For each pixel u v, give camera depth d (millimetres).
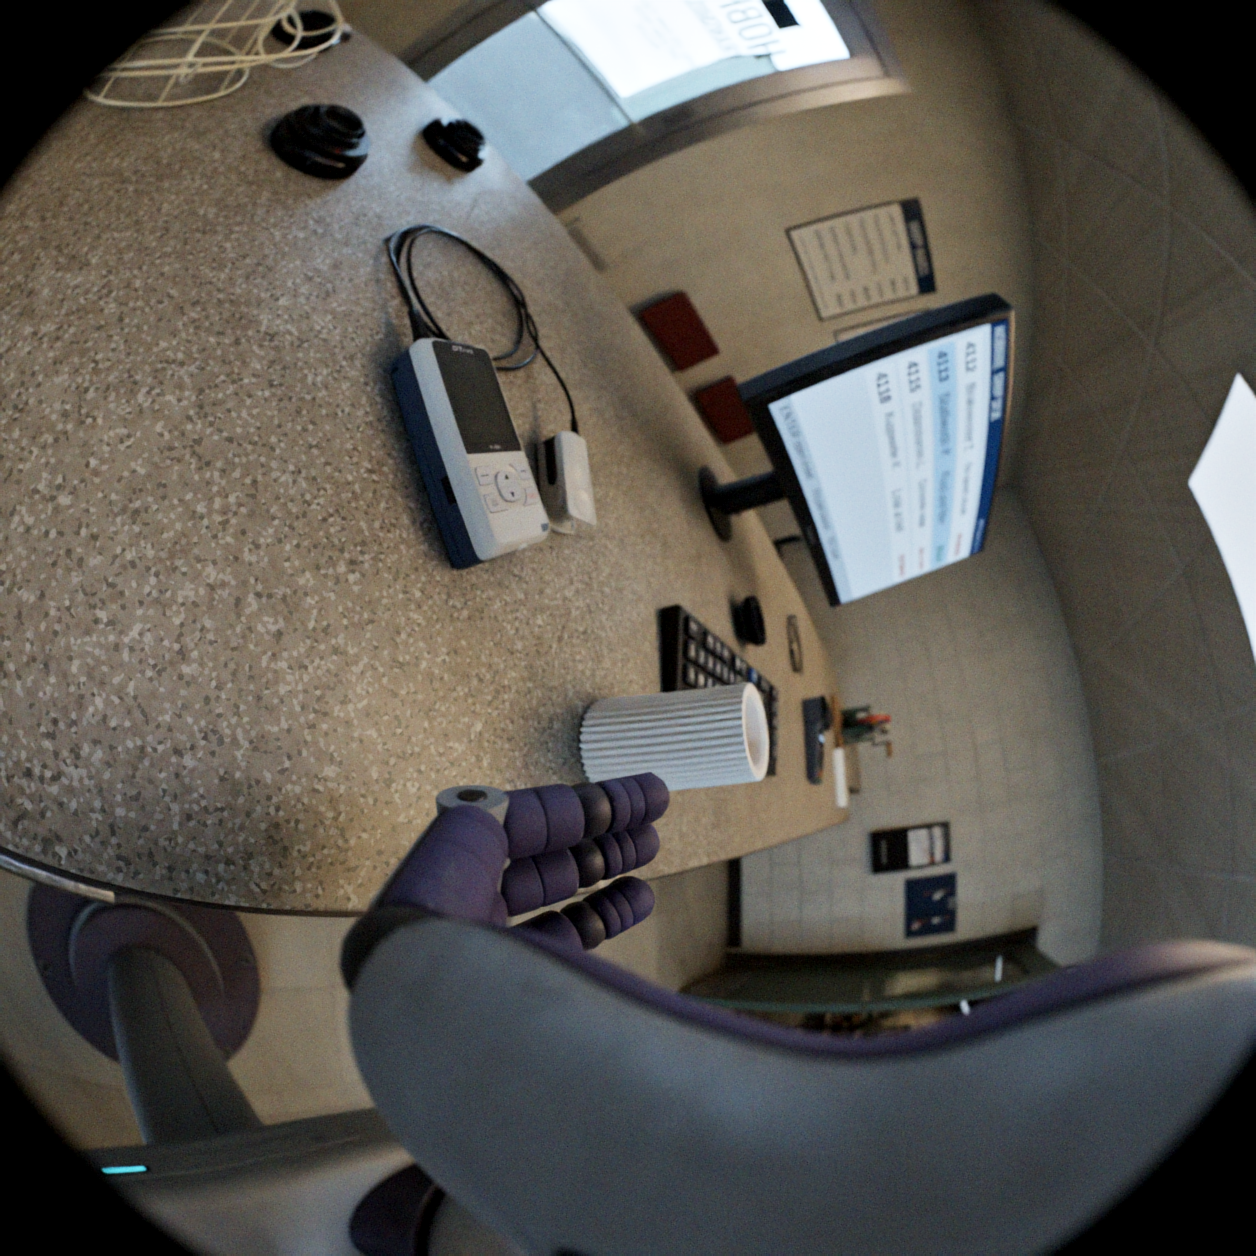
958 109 637
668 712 267
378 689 173
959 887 2087
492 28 576
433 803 184
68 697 66
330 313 167
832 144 998
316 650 152
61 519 66
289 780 131
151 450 96
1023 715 2226
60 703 63
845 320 1799
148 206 63
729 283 1702
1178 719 969
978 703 2428
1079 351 1178
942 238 1253
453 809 89
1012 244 1129
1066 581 2098
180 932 435
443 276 243
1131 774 1372
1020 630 2392
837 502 526
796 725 919
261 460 138
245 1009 515
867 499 523
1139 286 565
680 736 253
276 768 128
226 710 116
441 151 239
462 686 214
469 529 210
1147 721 1241
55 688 62
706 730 248
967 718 2441
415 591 200
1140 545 1185
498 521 214
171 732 97
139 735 87
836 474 482
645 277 1700
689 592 506
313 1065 592
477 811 90
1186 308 389
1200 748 786
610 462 403
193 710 106
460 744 205
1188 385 557
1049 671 2198
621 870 124
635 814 116
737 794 521
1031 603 2389
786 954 2477
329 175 149
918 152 909
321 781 142
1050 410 1698
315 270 156
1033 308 1394
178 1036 212
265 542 138
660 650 412
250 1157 85
